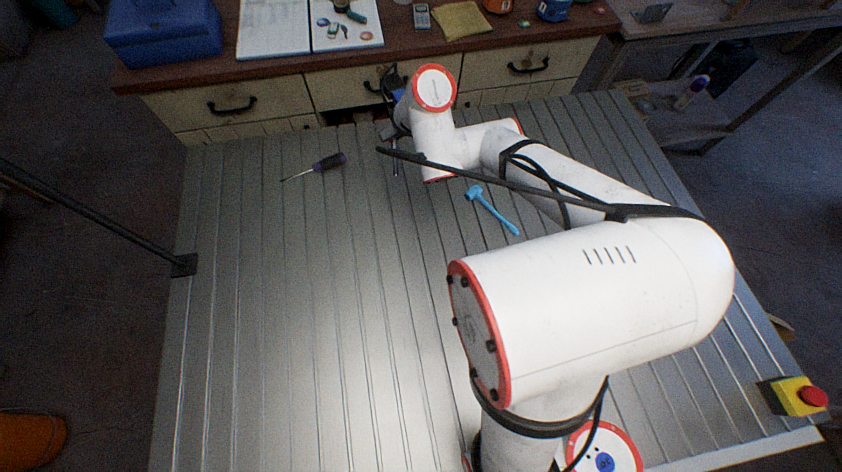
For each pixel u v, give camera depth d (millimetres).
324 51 899
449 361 734
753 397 709
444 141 542
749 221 1752
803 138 2005
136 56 838
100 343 1451
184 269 805
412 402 698
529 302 201
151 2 843
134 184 1806
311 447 661
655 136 1732
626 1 1089
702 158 1928
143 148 1912
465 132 553
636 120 1047
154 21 810
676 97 1839
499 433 327
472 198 895
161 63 869
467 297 237
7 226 1689
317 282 808
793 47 2295
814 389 644
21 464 1140
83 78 2153
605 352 205
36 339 1454
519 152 457
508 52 1015
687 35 1113
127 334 1469
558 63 1093
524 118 1044
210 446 660
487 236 866
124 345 1449
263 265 837
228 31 936
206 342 745
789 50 2315
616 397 706
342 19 948
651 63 2277
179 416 686
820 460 1293
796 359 1456
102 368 1408
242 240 854
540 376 201
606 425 497
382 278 814
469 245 855
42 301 1526
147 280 1576
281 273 816
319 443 673
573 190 293
